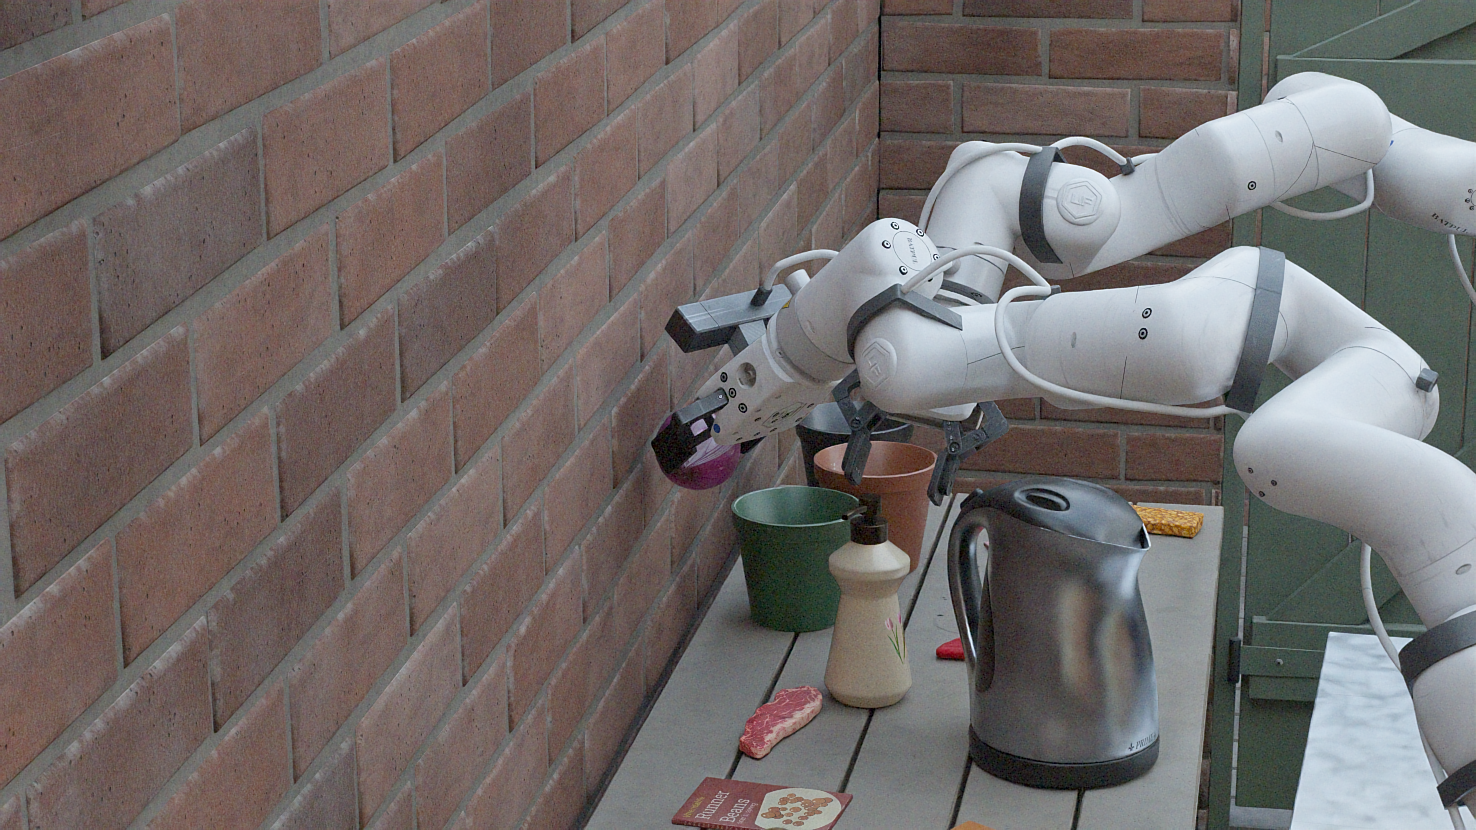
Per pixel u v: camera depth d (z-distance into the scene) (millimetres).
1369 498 1980
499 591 2055
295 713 1634
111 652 1364
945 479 2500
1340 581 3902
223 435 1508
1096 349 2116
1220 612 3964
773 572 2665
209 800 1503
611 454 2398
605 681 2415
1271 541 3925
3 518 1249
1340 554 3901
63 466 1301
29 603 1279
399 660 1835
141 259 1380
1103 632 2322
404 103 1779
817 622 2686
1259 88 3767
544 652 2190
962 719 2484
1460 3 3674
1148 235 2645
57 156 1278
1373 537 2001
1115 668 2327
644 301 2482
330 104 1645
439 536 1899
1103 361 2113
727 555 2927
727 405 2400
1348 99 2587
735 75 2846
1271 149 2568
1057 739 2329
